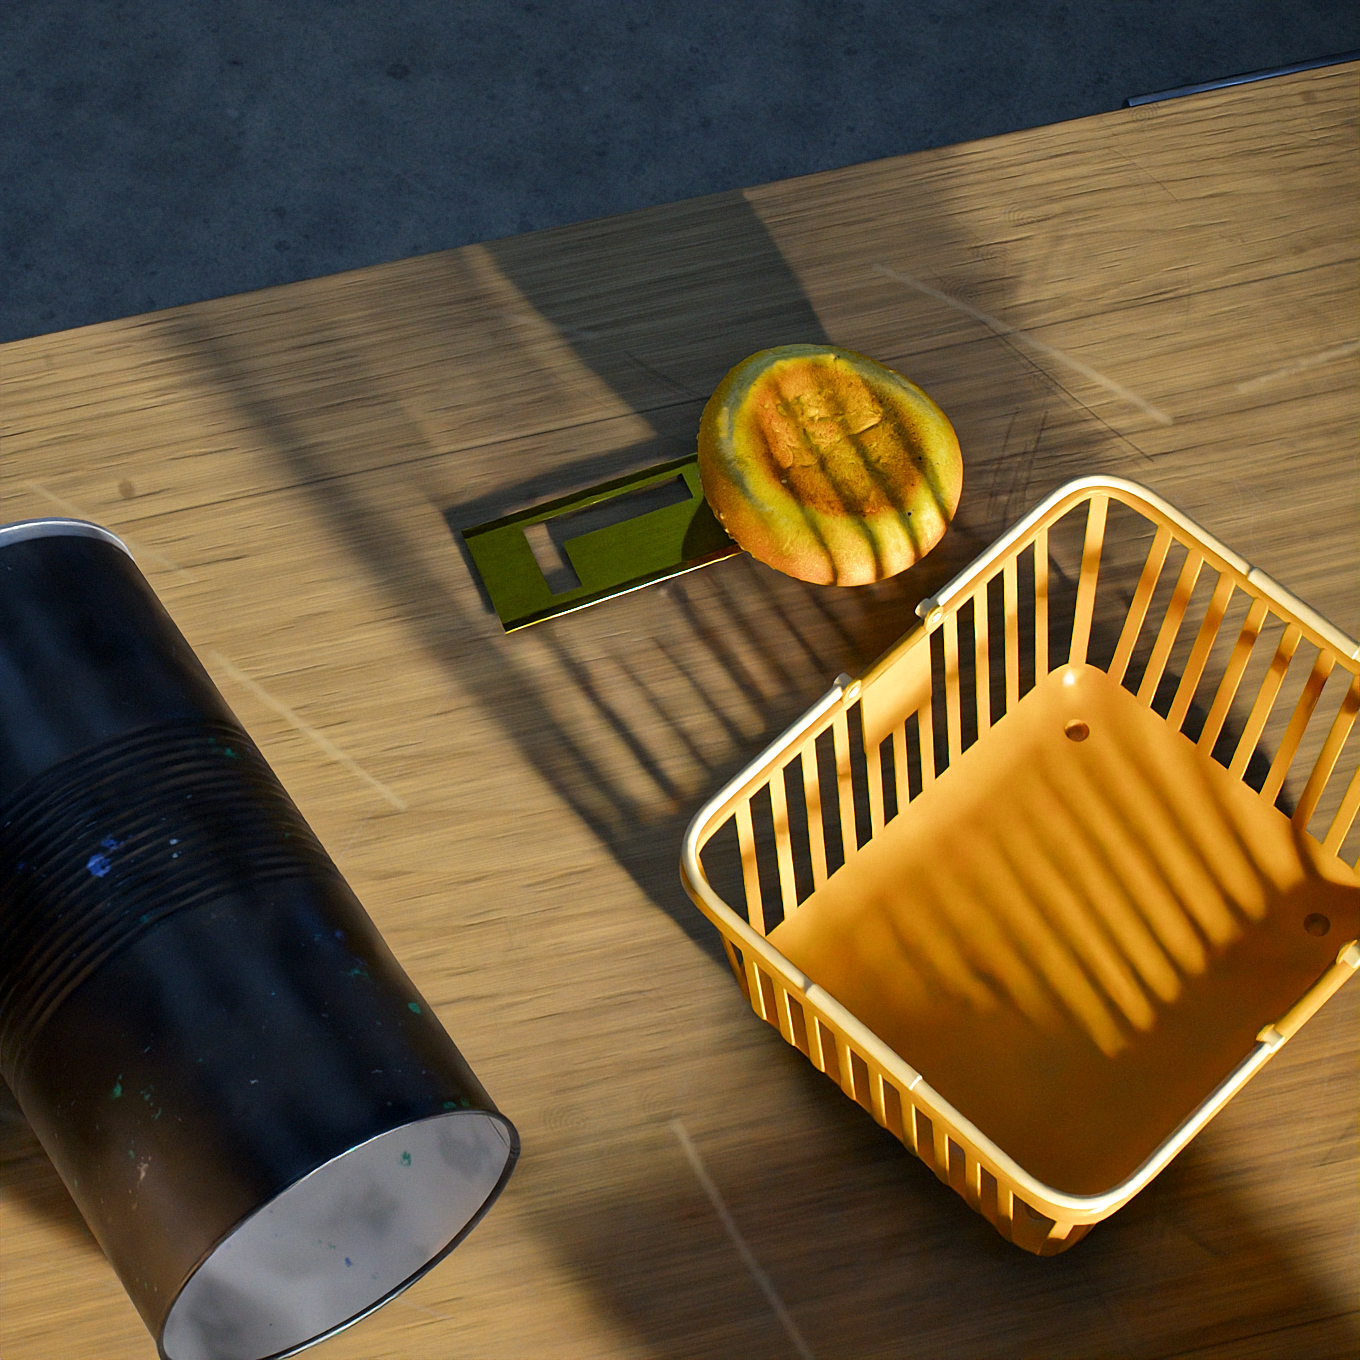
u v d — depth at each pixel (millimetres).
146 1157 787
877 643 957
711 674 955
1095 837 914
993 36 2045
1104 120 1058
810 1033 850
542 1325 852
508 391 1013
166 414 1016
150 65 2070
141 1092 791
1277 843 907
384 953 830
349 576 980
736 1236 862
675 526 980
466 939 913
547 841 928
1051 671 932
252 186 2012
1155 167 1047
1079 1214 777
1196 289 1020
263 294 1039
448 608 972
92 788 829
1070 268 1027
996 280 1026
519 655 962
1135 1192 782
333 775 943
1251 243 1028
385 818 935
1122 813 917
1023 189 1045
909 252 1034
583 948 909
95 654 855
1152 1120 868
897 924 903
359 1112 779
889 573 944
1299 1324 841
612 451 999
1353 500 975
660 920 913
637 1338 848
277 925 810
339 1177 871
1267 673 878
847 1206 865
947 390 1004
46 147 2038
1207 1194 861
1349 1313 842
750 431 948
